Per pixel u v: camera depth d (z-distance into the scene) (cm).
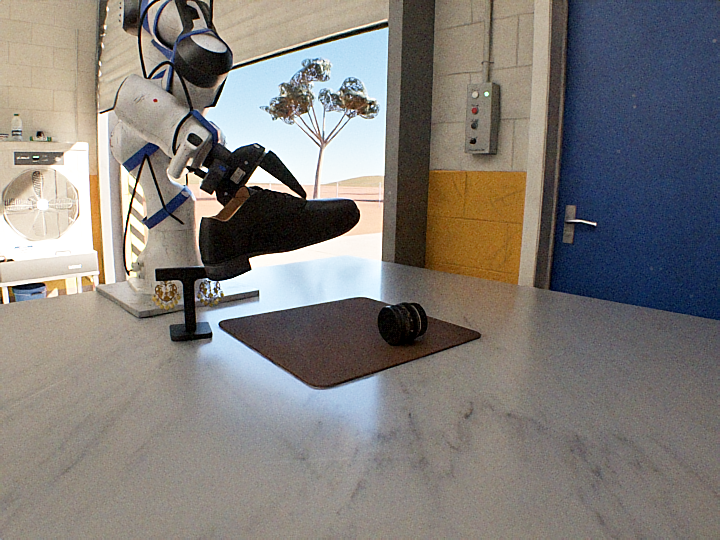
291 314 90.3
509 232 175.1
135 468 39.7
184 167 68.2
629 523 33.3
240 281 120.5
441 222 195.4
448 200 191.7
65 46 379.9
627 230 159.5
